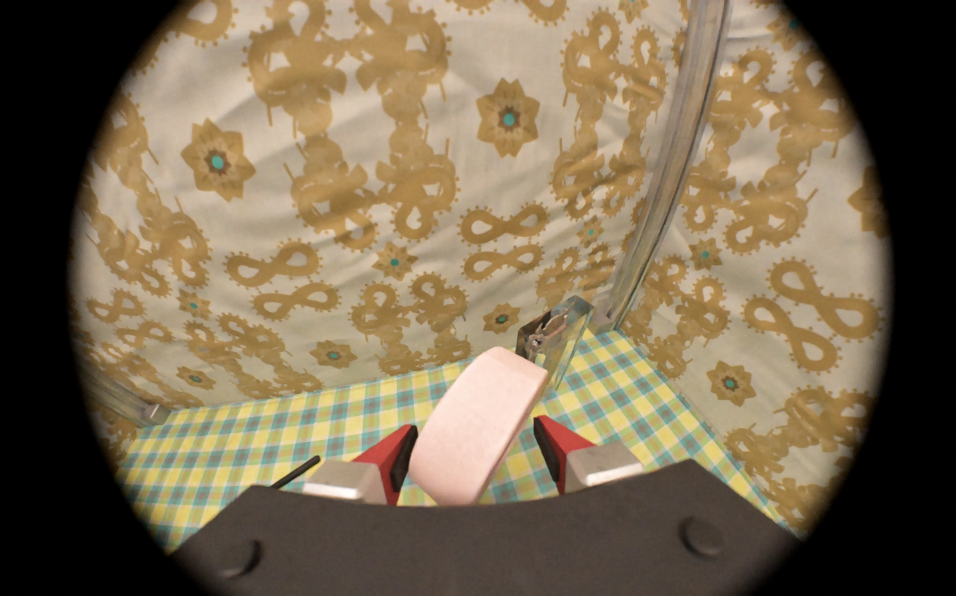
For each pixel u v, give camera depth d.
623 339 0.337
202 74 0.073
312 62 0.095
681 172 0.191
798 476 0.105
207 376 0.199
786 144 0.105
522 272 0.249
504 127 0.154
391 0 0.087
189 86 0.073
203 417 0.215
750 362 0.163
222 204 0.120
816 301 0.105
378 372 0.283
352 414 0.250
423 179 0.162
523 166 0.177
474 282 0.238
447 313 0.254
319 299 0.194
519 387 0.067
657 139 0.191
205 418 0.214
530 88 0.140
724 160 0.157
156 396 0.187
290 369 0.235
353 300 0.206
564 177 0.193
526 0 0.102
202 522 0.121
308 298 0.189
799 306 0.118
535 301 0.287
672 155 0.193
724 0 0.089
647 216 0.240
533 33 0.117
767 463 0.135
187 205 0.109
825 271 0.097
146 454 0.151
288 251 0.159
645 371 0.285
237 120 0.097
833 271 0.092
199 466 0.164
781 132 0.105
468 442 0.056
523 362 0.083
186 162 0.095
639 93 0.158
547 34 0.118
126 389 0.161
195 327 0.161
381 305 0.220
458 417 0.060
